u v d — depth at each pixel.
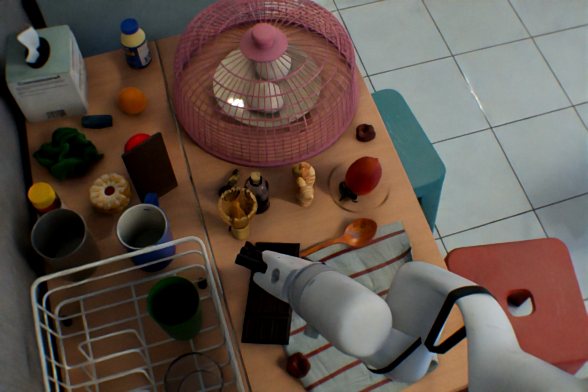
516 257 1.420
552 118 2.133
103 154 1.197
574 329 1.345
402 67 2.221
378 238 1.128
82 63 1.253
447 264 1.412
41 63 1.140
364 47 2.259
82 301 1.070
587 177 2.032
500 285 1.391
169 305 1.022
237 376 0.904
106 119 1.213
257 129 1.113
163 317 1.016
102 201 1.123
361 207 1.157
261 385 1.012
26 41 1.126
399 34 2.288
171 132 1.223
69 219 1.060
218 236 1.127
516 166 2.047
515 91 2.182
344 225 1.140
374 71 2.212
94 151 1.175
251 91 1.228
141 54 1.257
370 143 1.218
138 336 0.973
